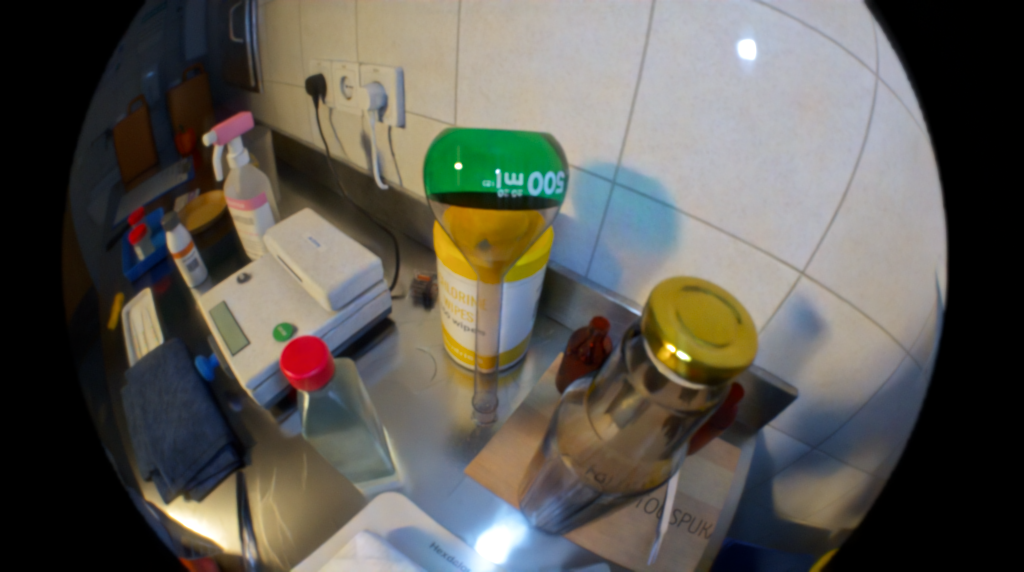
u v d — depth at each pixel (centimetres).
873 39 9.3
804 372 27.7
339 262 35.8
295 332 32.3
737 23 18.5
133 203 59.1
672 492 27.6
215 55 86.8
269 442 28.6
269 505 23.4
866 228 18.4
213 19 76.8
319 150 61.8
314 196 63.7
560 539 25.2
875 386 21.0
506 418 34.7
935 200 9.6
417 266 51.0
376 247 53.5
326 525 23.6
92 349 92.9
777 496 36.7
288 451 28.4
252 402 31.6
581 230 37.7
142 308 36.6
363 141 53.5
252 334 31.2
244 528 20.3
